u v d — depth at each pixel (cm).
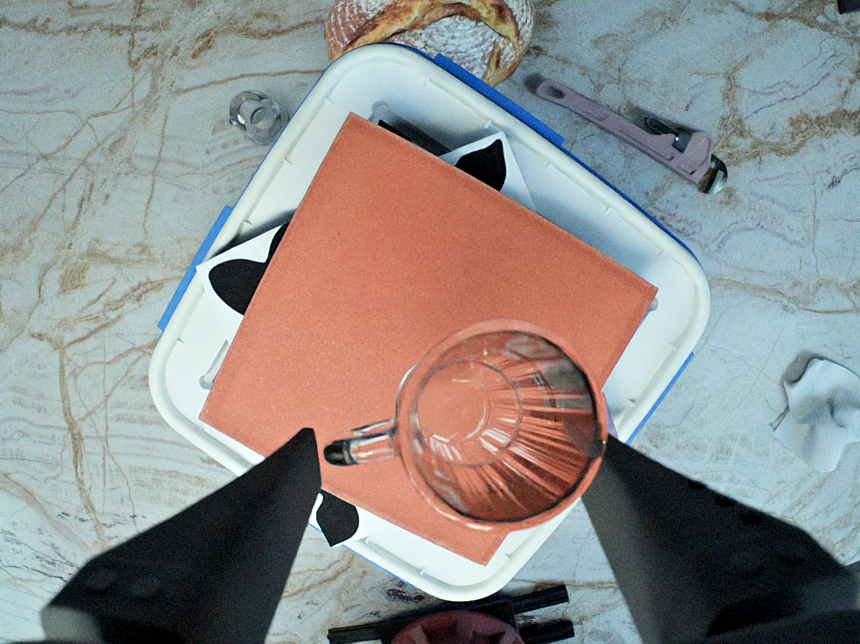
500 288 28.3
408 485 30.0
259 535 8.3
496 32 50.4
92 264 64.0
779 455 66.3
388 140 27.2
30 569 72.0
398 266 28.2
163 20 59.0
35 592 72.8
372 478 29.9
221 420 29.6
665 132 58.5
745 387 64.9
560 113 60.3
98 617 5.3
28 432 68.0
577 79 59.6
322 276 28.3
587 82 59.7
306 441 12.0
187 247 63.5
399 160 27.4
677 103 59.7
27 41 59.3
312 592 70.4
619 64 59.2
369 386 29.1
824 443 60.0
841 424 62.5
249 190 30.8
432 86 30.5
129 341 65.5
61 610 5.3
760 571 5.5
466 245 28.0
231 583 6.9
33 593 72.8
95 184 62.4
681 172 59.1
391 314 28.6
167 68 60.1
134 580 6.0
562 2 58.1
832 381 64.1
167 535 7.3
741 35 57.8
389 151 27.3
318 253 28.1
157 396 32.8
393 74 30.5
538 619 70.5
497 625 66.7
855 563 69.5
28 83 60.2
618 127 58.6
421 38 49.5
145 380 66.2
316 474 12.5
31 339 65.8
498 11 50.3
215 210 62.8
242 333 28.8
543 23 58.6
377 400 29.3
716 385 64.9
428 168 27.4
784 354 64.1
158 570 6.3
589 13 58.2
